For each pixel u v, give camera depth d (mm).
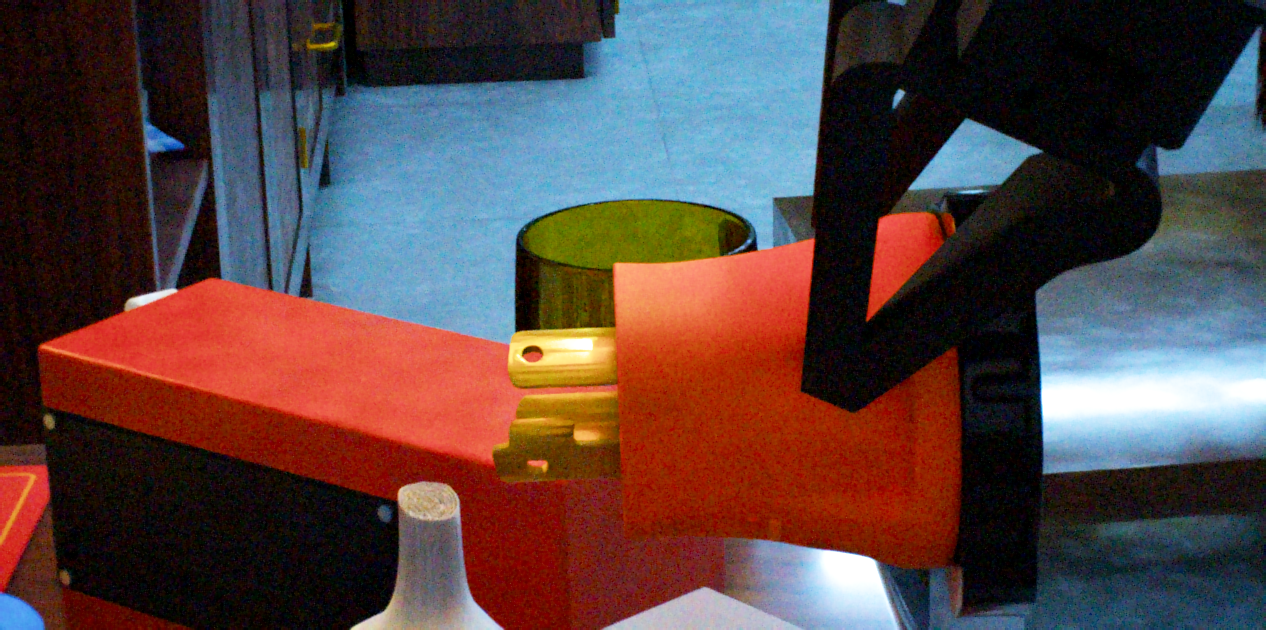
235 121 2591
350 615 744
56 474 798
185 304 818
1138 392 1845
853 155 423
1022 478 473
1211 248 2124
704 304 485
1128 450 1752
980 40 384
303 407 737
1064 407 1824
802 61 4484
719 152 4005
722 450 479
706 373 479
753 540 883
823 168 426
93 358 777
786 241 2220
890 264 482
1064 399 1837
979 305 443
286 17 3271
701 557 745
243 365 768
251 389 750
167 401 762
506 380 751
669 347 481
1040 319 1984
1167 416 1804
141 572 789
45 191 1901
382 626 536
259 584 761
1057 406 1826
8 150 1891
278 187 3052
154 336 792
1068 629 2154
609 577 711
